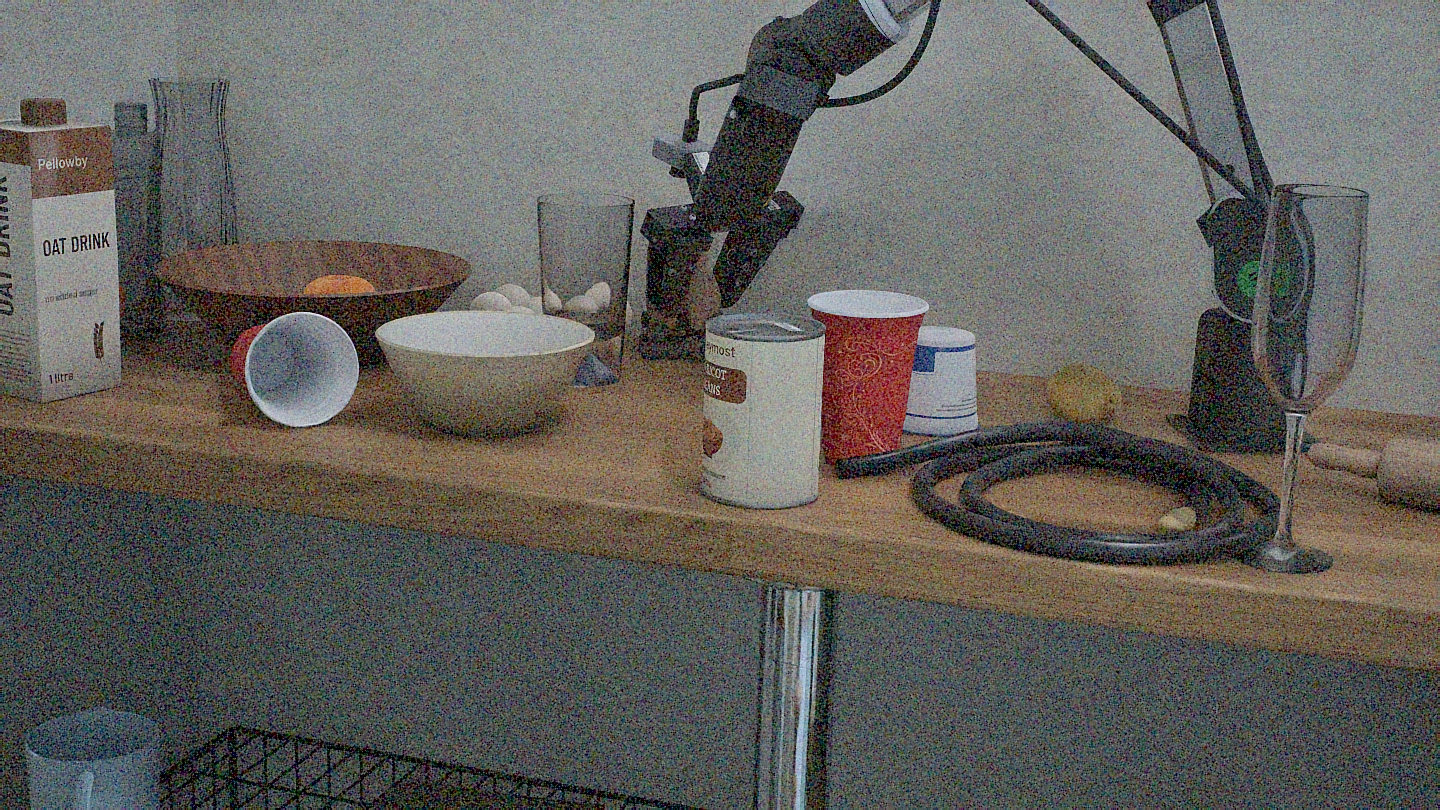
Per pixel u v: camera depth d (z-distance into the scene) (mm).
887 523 1202
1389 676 1576
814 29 1451
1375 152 1493
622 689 1802
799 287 1663
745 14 1626
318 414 1389
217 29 1786
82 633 1764
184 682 1931
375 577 1861
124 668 1832
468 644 1844
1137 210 1559
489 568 1819
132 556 1825
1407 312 1511
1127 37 1532
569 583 1795
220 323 1522
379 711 1892
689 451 1348
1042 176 1577
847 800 1754
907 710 1716
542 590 1806
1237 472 1278
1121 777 1667
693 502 1232
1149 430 1446
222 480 1316
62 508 1717
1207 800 1647
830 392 1305
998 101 1575
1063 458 1319
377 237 1781
